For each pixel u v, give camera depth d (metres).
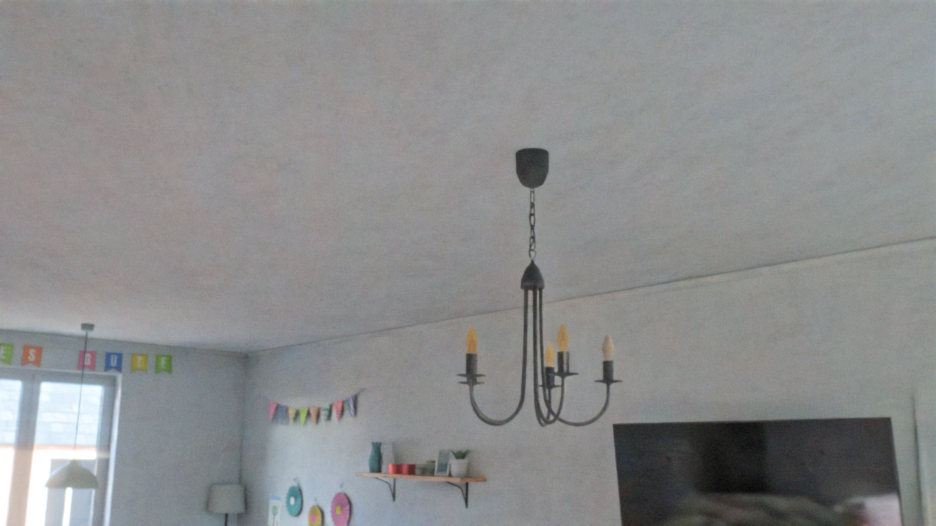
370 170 2.862
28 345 7.148
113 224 3.609
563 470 5.035
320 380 7.289
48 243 3.969
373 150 2.671
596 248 3.888
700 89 2.183
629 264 4.201
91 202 3.288
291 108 2.352
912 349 3.618
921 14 1.788
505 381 5.530
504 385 5.531
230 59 2.060
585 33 1.904
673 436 4.243
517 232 3.631
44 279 4.836
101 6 1.817
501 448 5.466
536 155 2.619
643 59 2.024
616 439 4.516
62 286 5.040
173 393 7.881
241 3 1.799
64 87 2.232
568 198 3.137
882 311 3.741
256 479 7.906
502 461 5.441
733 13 1.804
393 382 6.473
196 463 7.918
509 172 2.858
